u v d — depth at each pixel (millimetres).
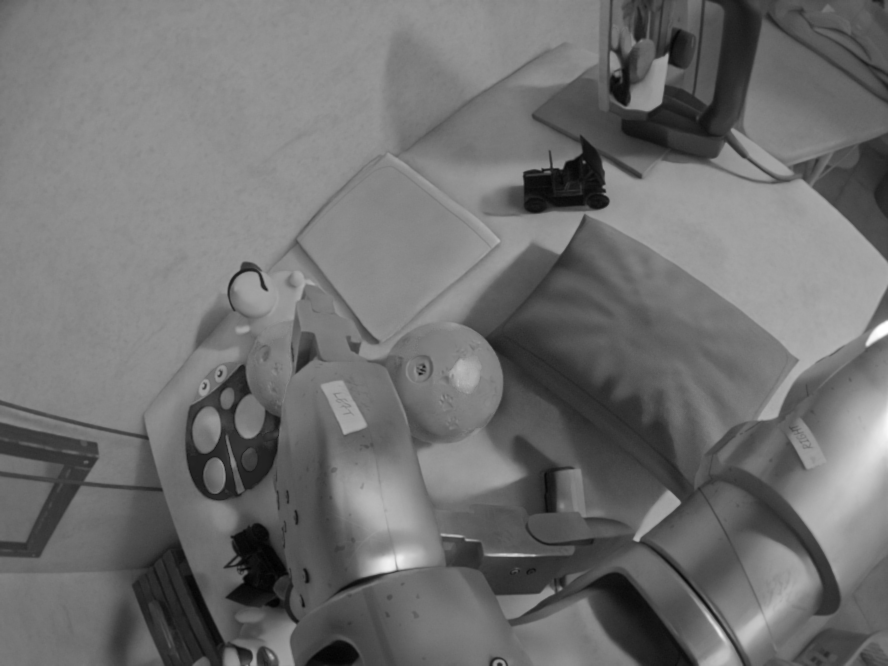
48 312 298
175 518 403
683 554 77
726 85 221
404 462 108
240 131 321
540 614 84
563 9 390
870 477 55
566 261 266
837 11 284
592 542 129
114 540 677
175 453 431
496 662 63
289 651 275
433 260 363
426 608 72
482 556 112
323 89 338
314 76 321
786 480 67
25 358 304
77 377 376
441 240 362
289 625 292
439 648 64
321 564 87
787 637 55
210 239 389
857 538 52
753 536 68
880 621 513
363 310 378
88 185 254
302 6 257
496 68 427
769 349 195
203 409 421
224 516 377
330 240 420
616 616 80
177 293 408
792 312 246
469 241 353
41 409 358
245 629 295
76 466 429
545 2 371
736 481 82
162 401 469
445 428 254
